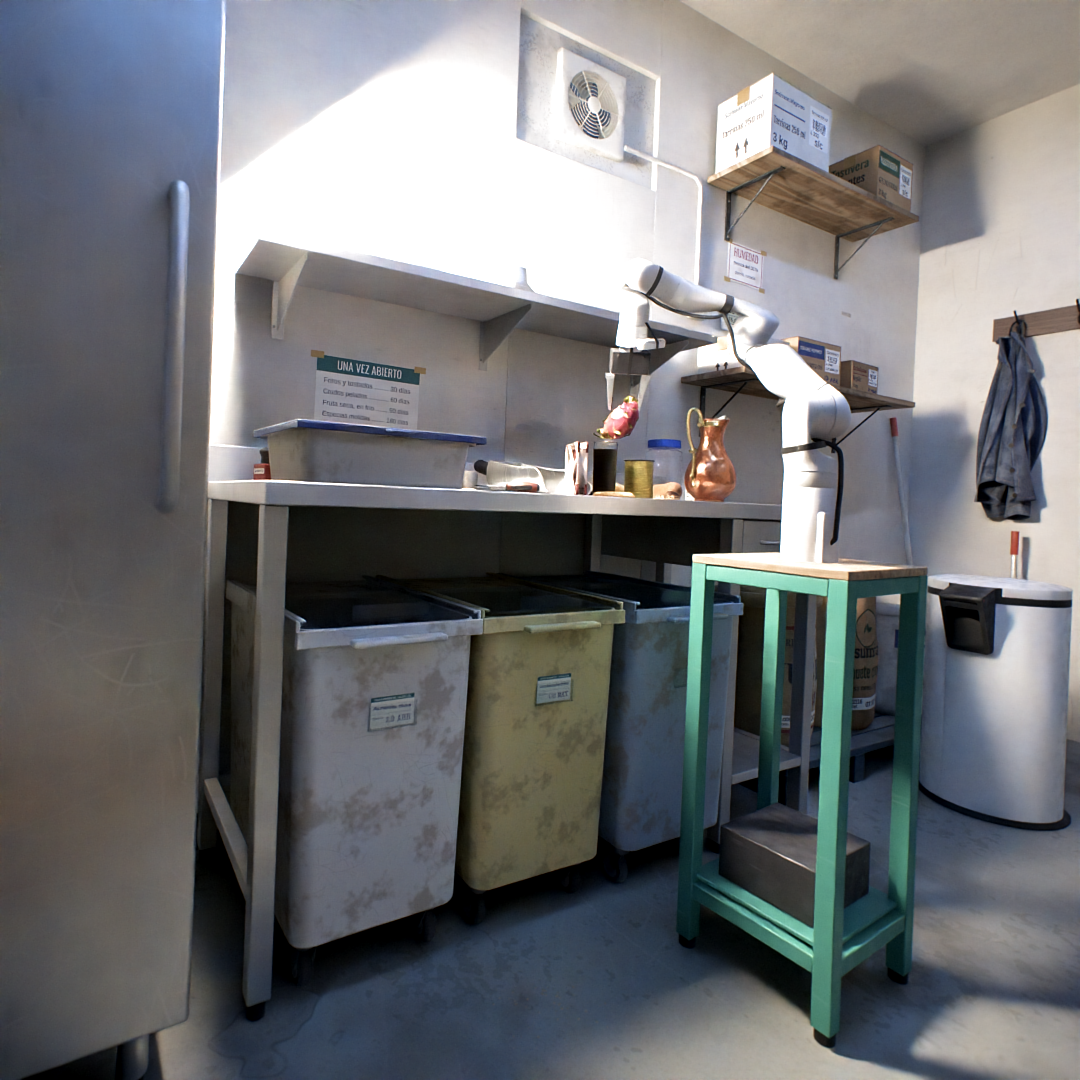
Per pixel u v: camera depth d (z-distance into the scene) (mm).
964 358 3021
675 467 2389
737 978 1231
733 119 2347
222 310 1593
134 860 844
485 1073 1007
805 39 2502
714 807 1593
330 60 1708
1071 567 2677
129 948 845
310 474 1219
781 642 1453
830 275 2836
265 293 1643
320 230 1708
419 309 1857
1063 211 2733
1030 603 1874
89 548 809
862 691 2295
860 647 2288
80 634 806
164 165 838
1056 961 1321
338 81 1720
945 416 3081
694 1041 1083
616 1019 1122
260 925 1083
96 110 799
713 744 1579
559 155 2088
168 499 806
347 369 1754
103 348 810
